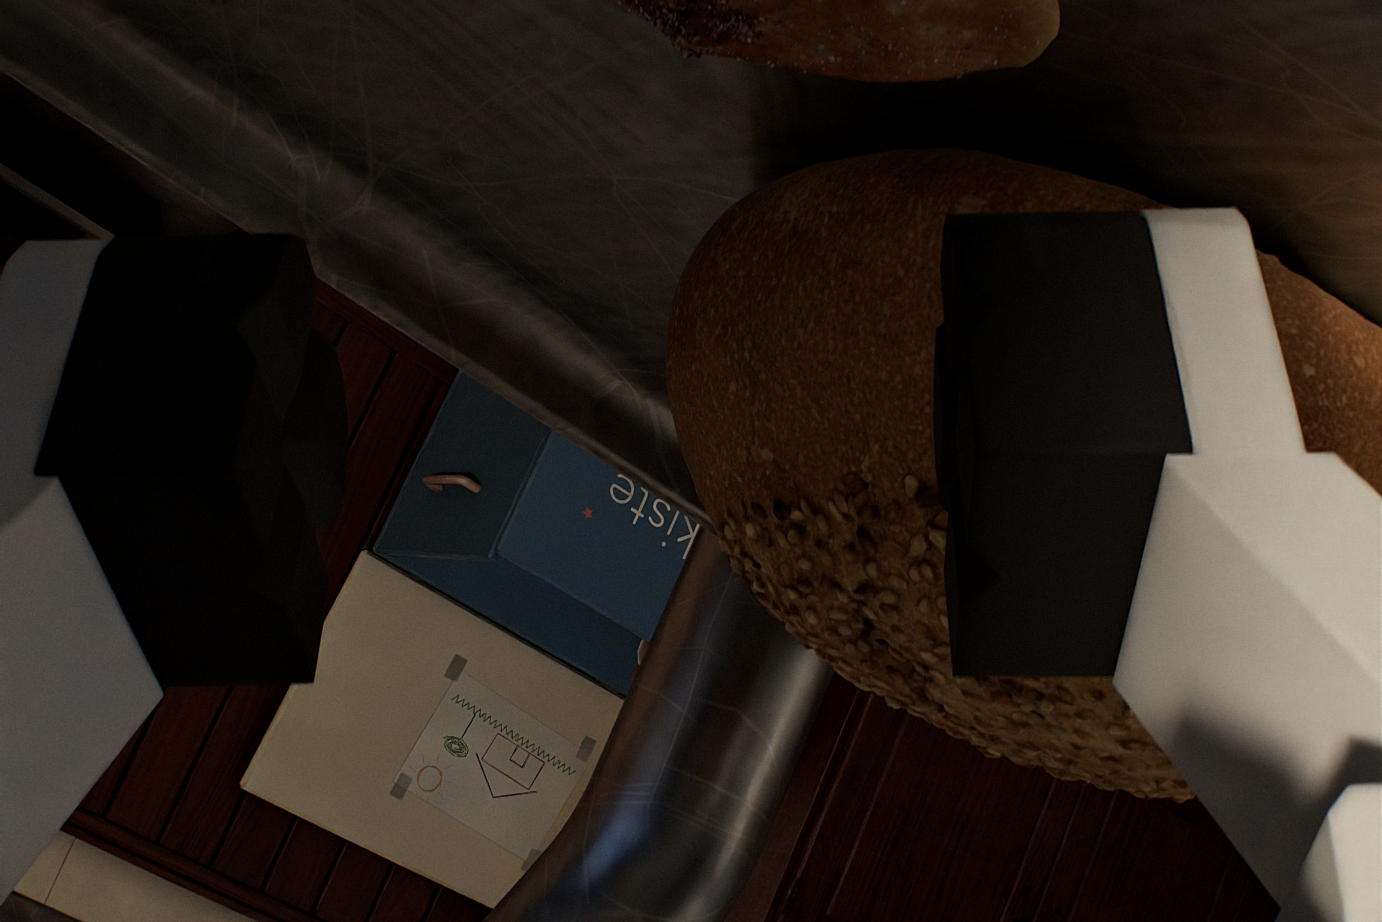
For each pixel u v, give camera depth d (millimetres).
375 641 2983
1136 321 85
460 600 3043
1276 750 81
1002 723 155
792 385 142
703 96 157
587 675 3287
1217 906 3478
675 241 187
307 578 95
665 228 185
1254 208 137
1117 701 141
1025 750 159
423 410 3109
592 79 162
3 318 89
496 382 221
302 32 177
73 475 83
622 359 224
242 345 87
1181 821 3421
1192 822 3447
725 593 252
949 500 93
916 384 134
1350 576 74
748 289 145
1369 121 121
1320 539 76
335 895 2996
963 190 135
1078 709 144
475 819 3098
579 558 2719
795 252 142
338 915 2998
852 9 113
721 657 249
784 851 2933
